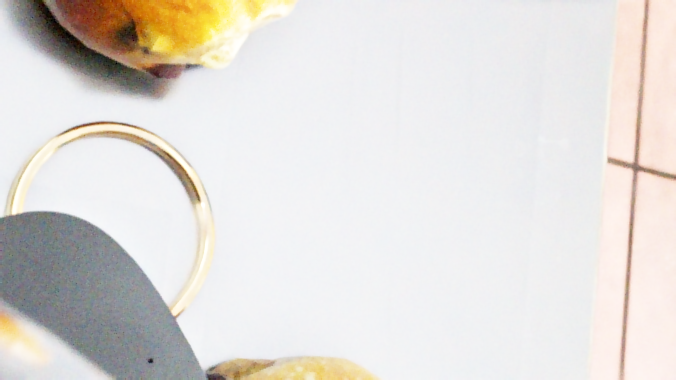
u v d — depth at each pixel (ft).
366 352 1.972
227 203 1.926
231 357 1.897
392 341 1.989
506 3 2.137
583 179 2.145
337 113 2.007
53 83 1.859
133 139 1.882
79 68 1.875
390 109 2.039
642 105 5.867
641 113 5.859
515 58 2.130
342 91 2.014
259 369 1.853
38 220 1.361
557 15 2.169
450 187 2.058
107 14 1.794
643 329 5.716
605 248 5.702
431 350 2.010
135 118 1.894
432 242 2.034
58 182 1.843
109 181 1.868
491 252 2.068
